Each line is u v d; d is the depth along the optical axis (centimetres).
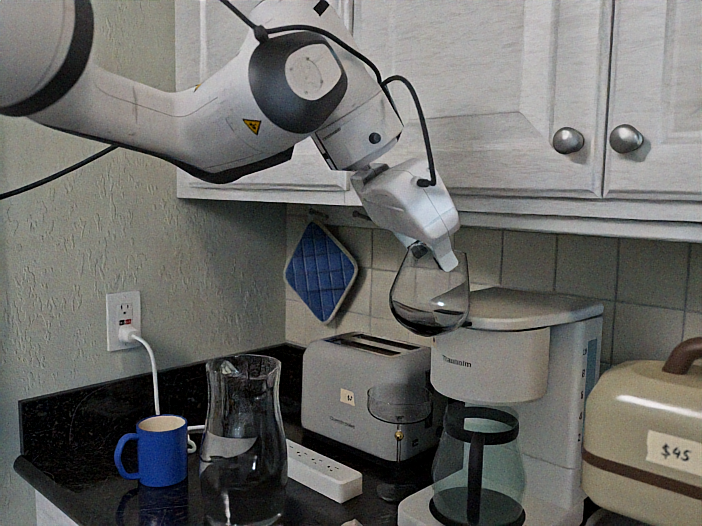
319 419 119.9
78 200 117.0
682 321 95.3
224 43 114.1
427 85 85.0
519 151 76.5
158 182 128.5
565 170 72.8
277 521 92.6
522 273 112.6
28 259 111.5
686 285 94.6
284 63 54.5
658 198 66.9
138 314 127.5
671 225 68.9
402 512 88.3
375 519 93.7
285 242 154.8
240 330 147.3
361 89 63.3
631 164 67.8
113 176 121.4
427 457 115.6
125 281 125.3
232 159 61.3
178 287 134.2
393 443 108.5
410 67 86.7
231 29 112.5
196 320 138.2
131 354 127.7
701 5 62.4
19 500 114.1
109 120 54.9
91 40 43.8
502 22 76.9
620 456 50.2
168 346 133.7
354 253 139.9
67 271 116.7
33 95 42.9
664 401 48.2
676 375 51.3
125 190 123.5
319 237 141.3
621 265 100.8
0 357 109.6
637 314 99.6
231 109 56.5
